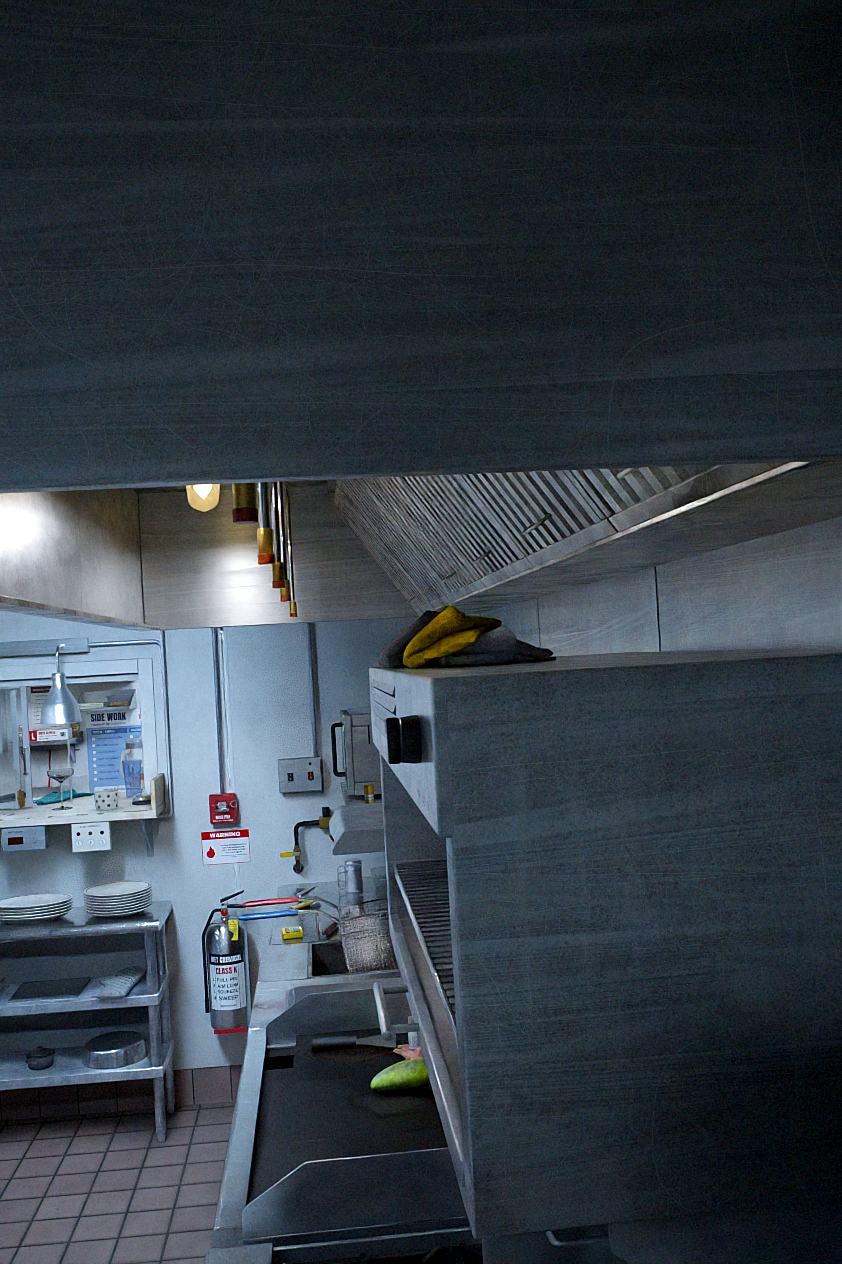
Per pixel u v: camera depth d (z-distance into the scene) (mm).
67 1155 3969
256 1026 2693
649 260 713
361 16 697
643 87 715
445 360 698
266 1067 2505
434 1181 1737
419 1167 1735
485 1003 806
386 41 698
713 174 719
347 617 3545
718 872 826
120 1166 3858
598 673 820
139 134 681
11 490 676
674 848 823
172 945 4393
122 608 3091
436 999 1304
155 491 3459
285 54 692
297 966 3205
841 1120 832
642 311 712
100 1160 3913
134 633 4403
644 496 1074
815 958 833
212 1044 4401
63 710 4159
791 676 835
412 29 700
